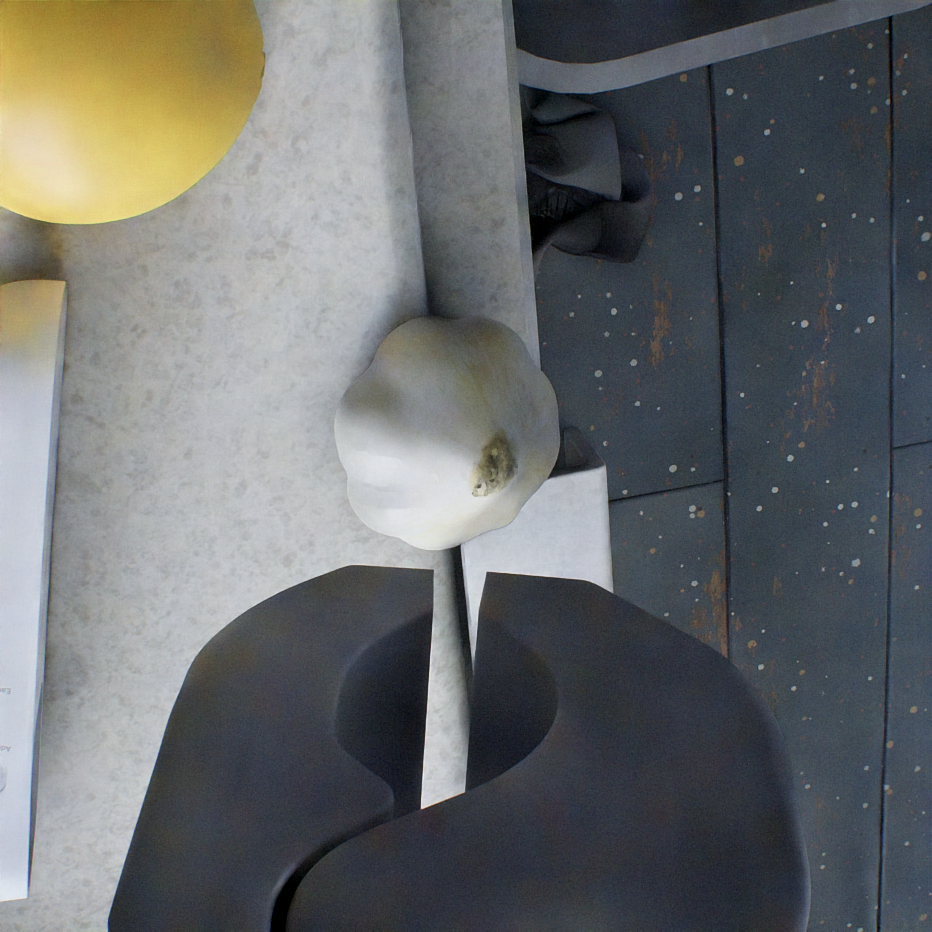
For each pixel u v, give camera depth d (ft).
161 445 1.304
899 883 5.811
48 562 1.286
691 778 0.622
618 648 0.727
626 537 5.051
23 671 1.213
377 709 0.733
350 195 1.262
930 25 4.642
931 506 5.242
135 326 1.265
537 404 1.286
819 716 5.456
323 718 0.643
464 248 1.381
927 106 4.733
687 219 4.709
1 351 1.137
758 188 4.718
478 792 0.605
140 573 1.341
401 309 1.306
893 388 5.056
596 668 0.701
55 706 1.369
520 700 0.734
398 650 0.741
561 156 4.441
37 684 1.248
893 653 5.423
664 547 5.092
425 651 0.769
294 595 0.775
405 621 0.745
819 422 5.043
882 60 4.649
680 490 5.030
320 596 0.777
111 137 1.008
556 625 0.755
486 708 0.769
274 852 0.565
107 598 1.343
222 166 1.233
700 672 0.704
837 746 5.519
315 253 1.273
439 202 1.362
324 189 1.256
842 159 4.738
